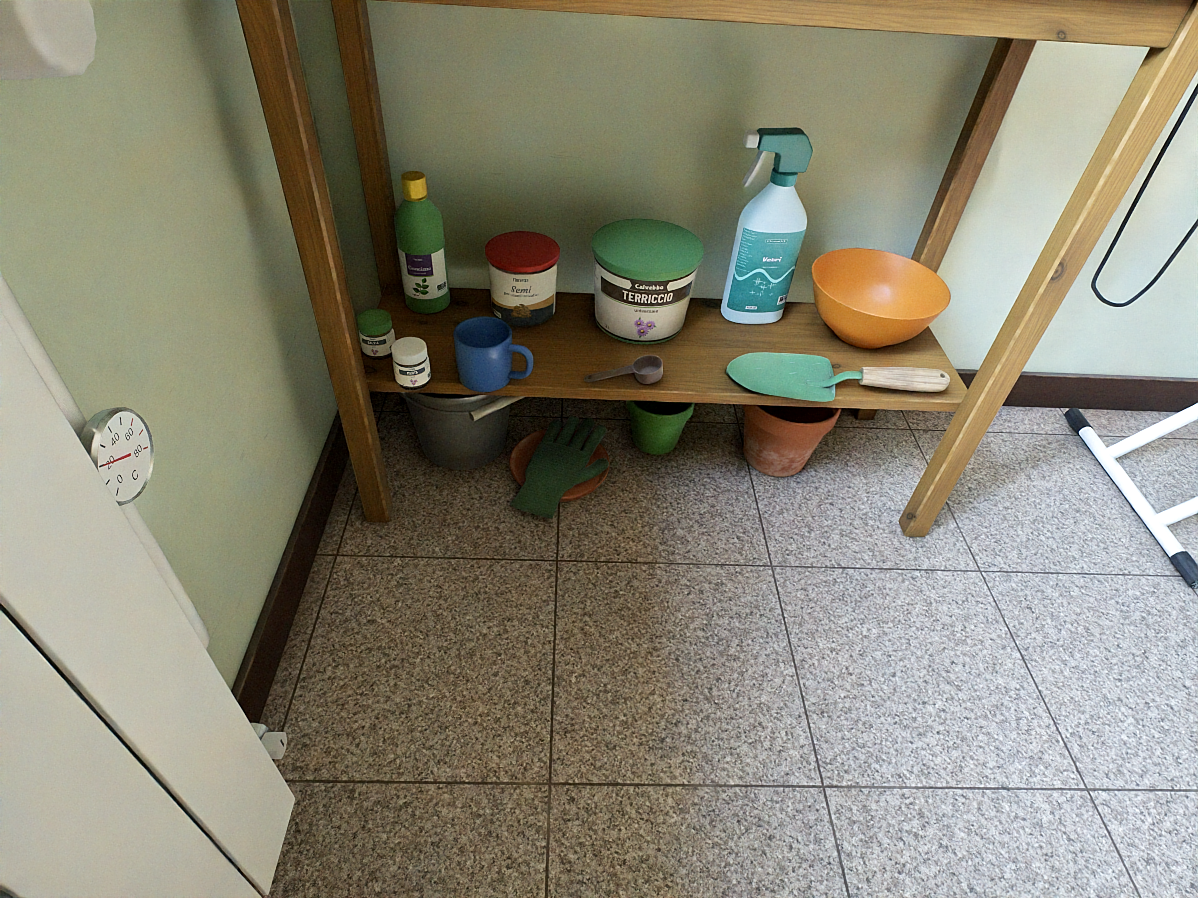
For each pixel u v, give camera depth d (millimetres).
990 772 840
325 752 814
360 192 1057
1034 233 1114
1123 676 942
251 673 807
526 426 1230
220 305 732
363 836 754
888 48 932
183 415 668
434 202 1069
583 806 788
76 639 336
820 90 966
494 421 1092
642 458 1189
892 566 1053
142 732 393
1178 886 762
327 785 789
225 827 497
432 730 839
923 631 975
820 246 1125
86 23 274
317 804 774
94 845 354
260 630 837
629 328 990
